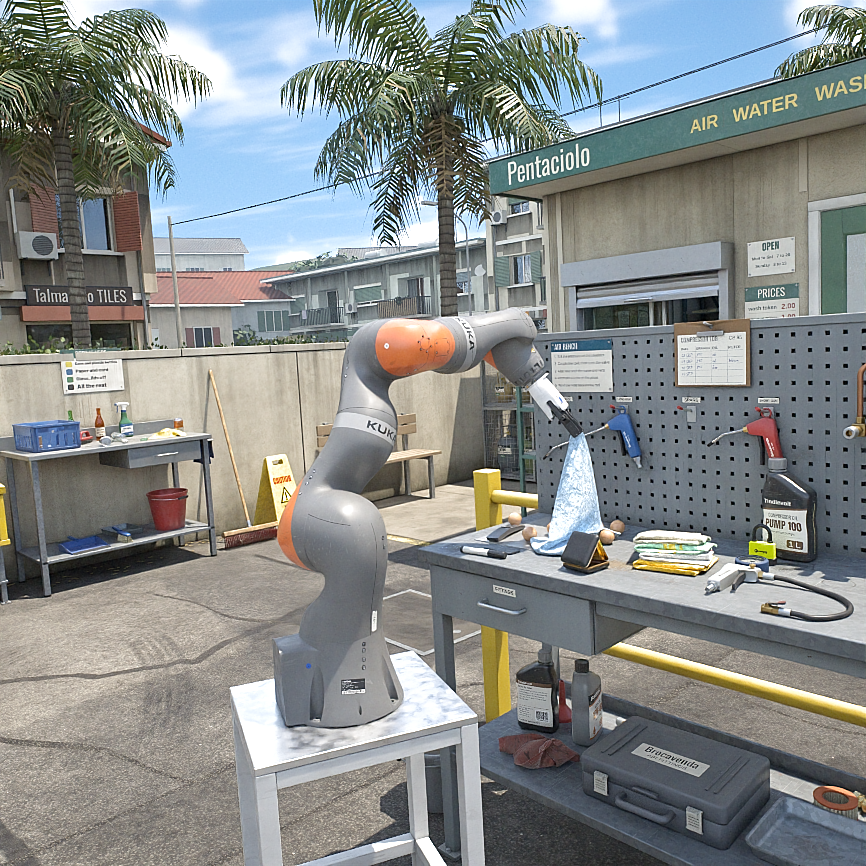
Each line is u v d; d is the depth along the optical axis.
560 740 2.004
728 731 2.717
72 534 5.411
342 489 1.613
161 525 5.460
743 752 1.831
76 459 5.412
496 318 1.882
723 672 2.171
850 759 2.500
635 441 2.130
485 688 2.816
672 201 4.686
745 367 1.896
